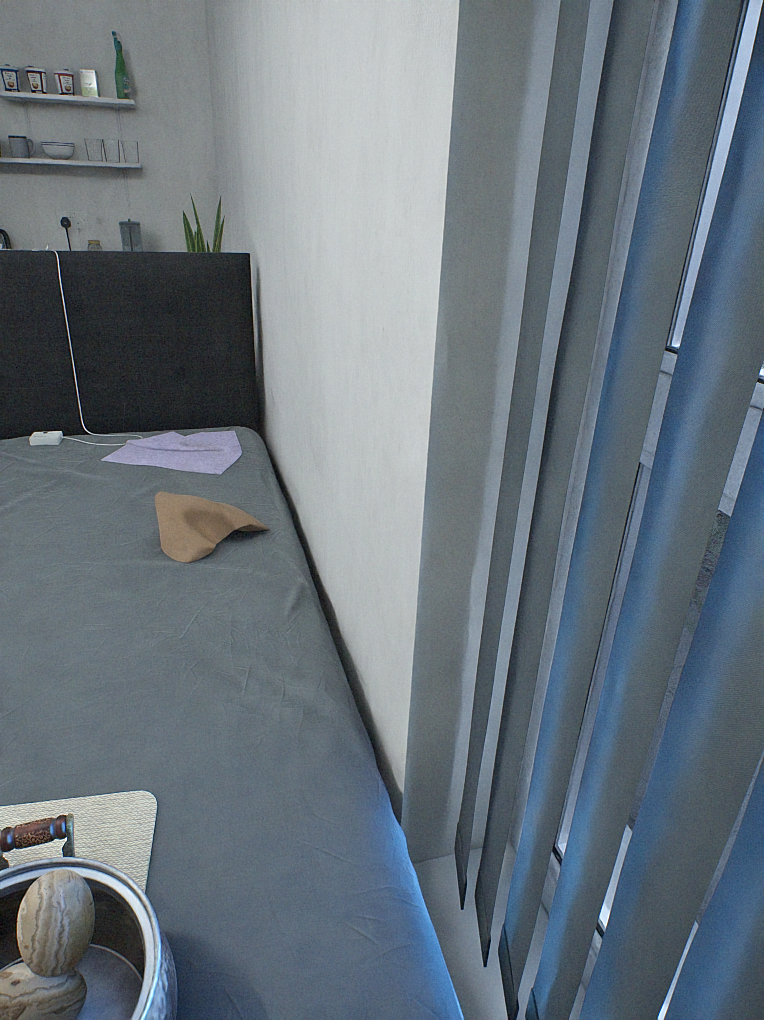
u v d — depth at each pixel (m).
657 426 0.576
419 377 0.657
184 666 0.973
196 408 1.965
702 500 0.381
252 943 0.624
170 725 0.871
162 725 0.871
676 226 0.383
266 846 0.716
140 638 1.031
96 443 1.795
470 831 0.798
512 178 0.561
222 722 0.879
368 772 0.833
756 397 0.478
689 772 0.425
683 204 0.375
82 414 1.886
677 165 0.385
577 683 0.536
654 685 0.435
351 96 0.807
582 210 0.499
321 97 0.963
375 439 0.841
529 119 0.544
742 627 0.371
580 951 0.563
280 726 0.876
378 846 0.726
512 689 0.681
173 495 1.295
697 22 0.366
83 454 1.721
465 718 0.833
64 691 0.926
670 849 0.448
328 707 0.916
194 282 1.814
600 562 0.491
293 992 0.587
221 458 1.721
